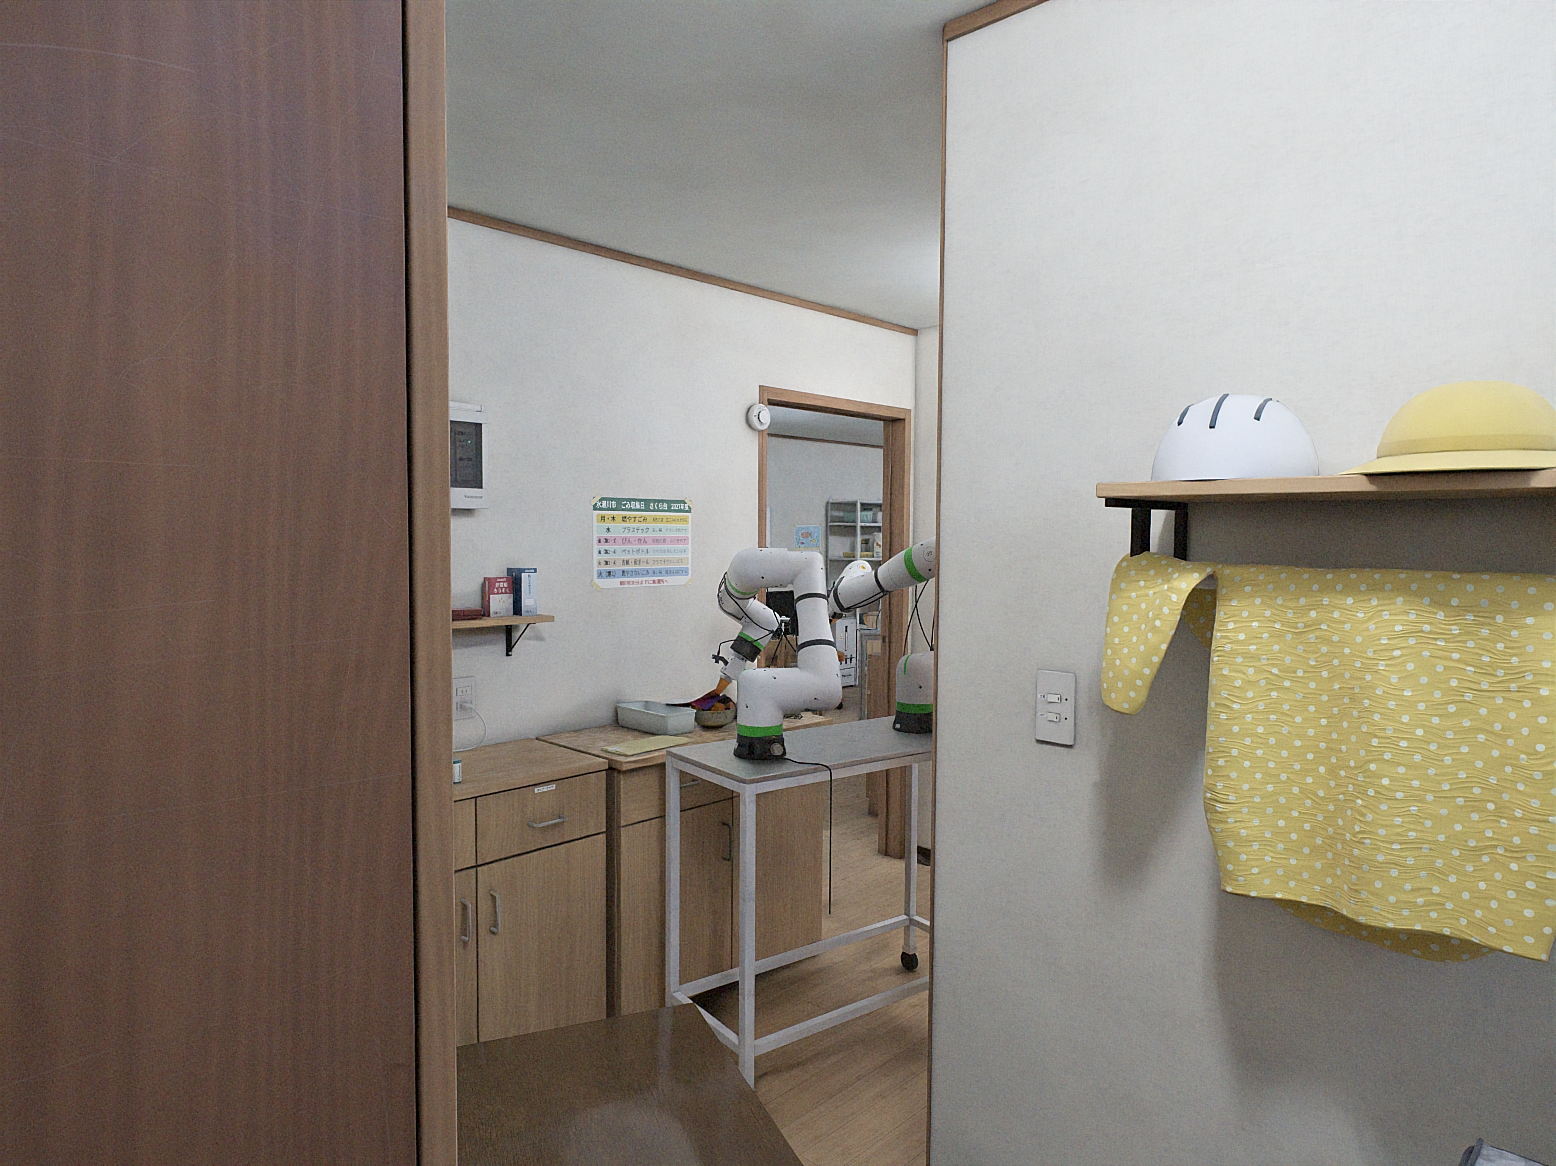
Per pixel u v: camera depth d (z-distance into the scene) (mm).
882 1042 3030
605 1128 1869
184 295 364
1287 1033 1494
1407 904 1198
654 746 3052
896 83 2095
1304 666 1297
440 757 447
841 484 10419
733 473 3821
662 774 3037
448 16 1834
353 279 409
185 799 371
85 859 349
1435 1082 1361
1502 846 1137
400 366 425
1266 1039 1515
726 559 3813
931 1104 1968
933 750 1928
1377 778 1212
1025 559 1780
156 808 364
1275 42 1460
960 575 1878
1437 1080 1359
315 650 404
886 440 4698
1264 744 1328
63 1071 347
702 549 3720
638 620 3510
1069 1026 1749
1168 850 1613
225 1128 386
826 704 2818
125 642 355
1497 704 1143
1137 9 1603
